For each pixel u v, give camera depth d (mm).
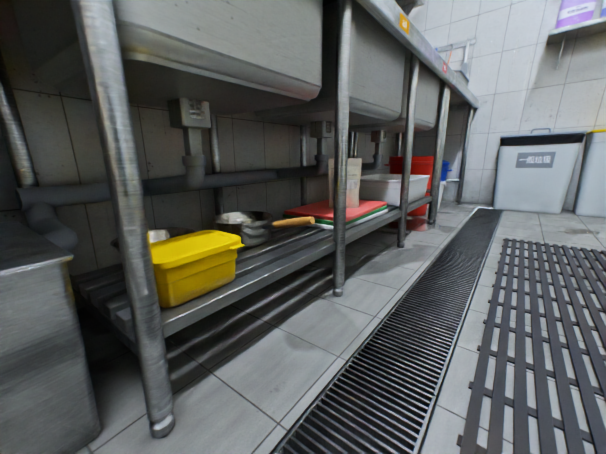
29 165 714
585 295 874
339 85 740
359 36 814
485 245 1382
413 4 2384
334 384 558
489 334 684
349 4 697
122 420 485
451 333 704
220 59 476
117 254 967
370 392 532
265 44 542
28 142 764
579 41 2009
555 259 1188
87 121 853
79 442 438
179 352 645
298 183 1709
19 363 370
